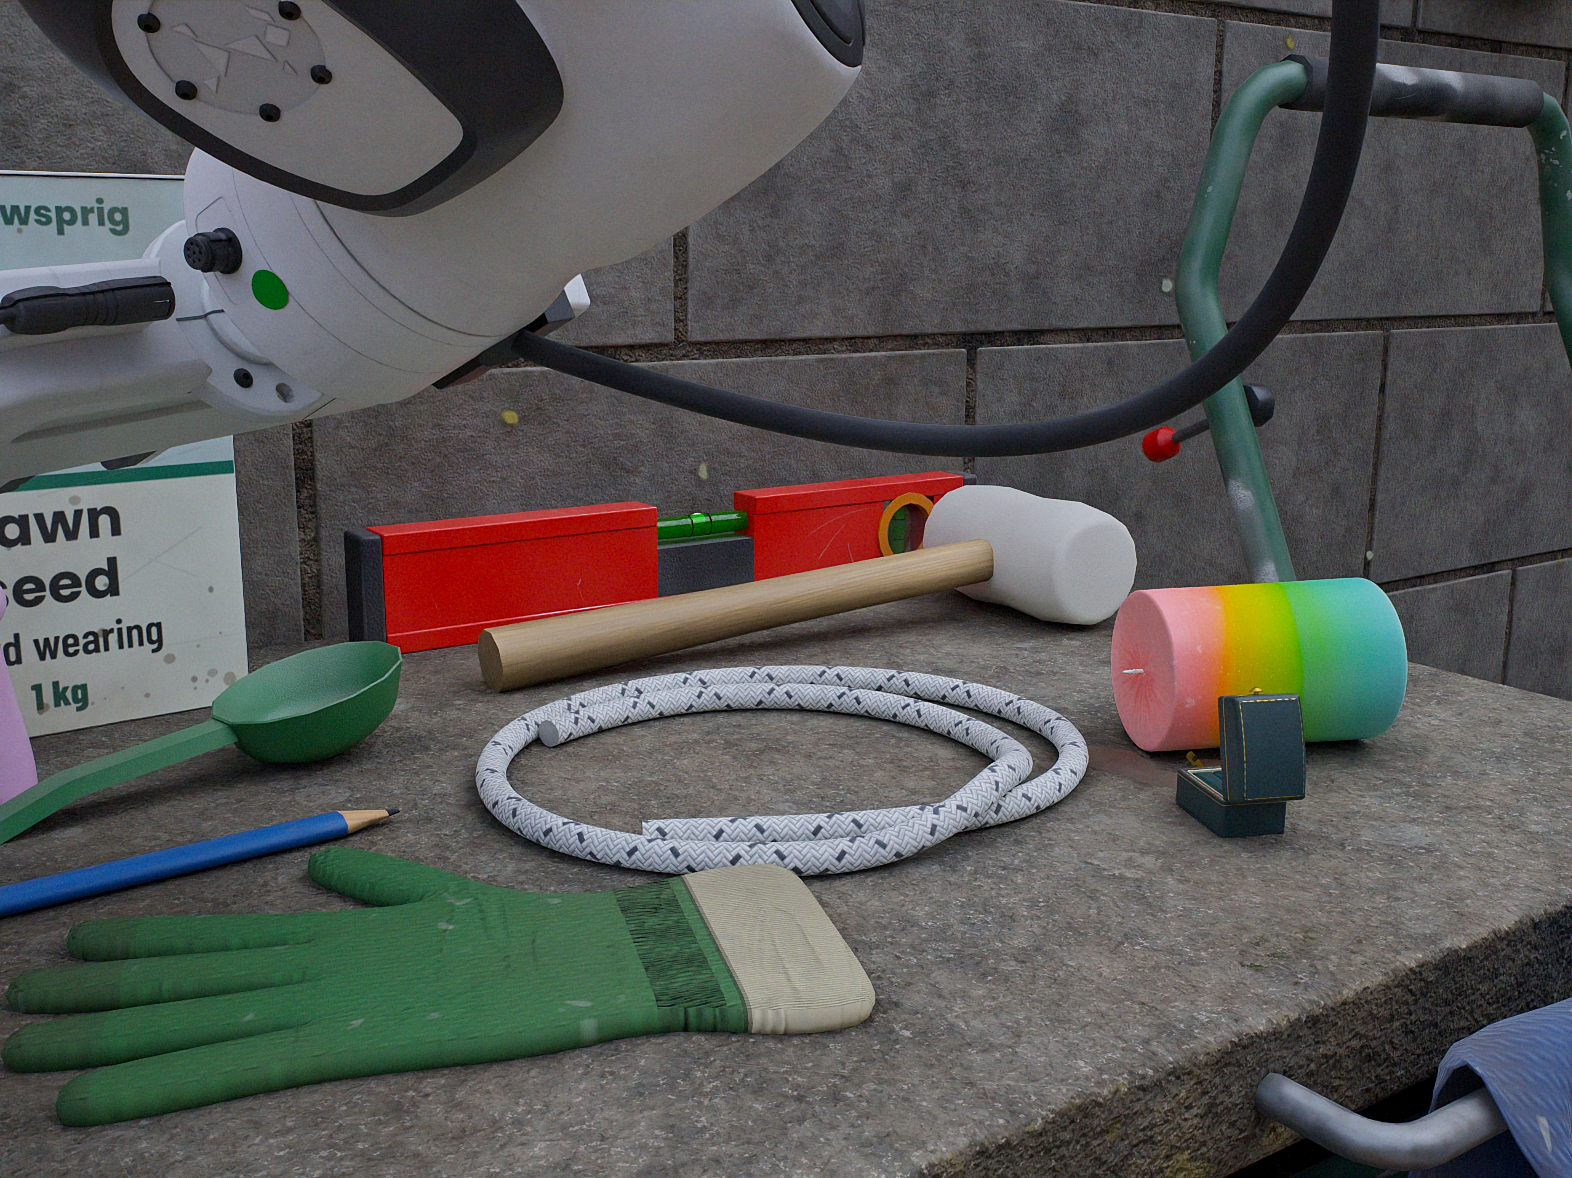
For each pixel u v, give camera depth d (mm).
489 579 828
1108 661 805
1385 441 1341
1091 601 856
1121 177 1113
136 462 544
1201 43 1135
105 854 546
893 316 1021
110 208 652
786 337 977
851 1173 364
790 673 743
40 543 658
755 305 960
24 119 719
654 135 353
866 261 1001
